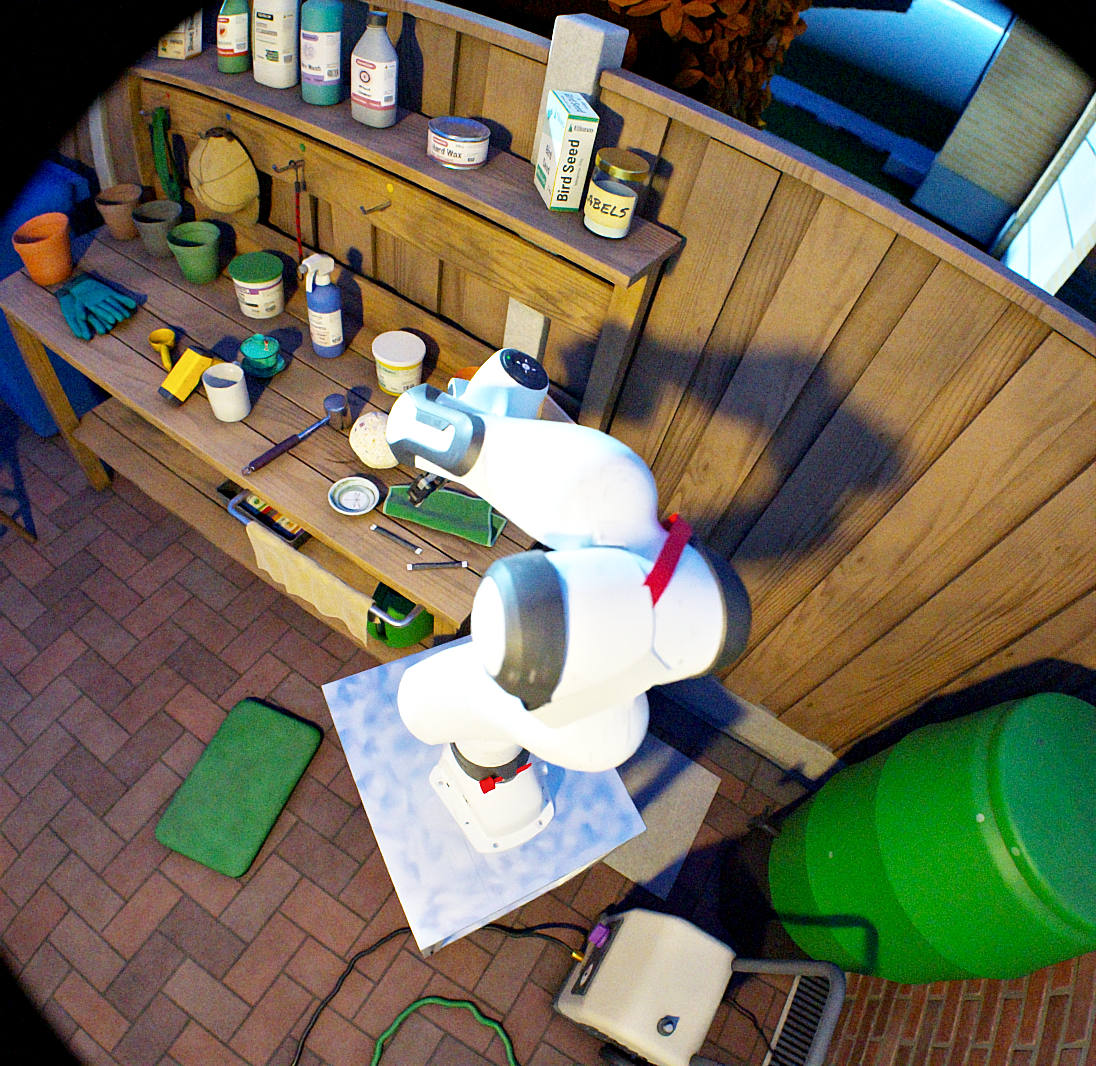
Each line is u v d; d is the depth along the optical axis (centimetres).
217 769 155.9
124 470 168.7
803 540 135.1
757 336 108.6
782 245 97.3
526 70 94.1
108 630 170.1
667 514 150.2
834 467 119.0
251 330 139.8
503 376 73.2
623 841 101.1
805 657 161.0
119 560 182.3
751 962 113.4
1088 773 91.0
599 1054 138.5
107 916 133.0
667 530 51.8
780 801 194.8
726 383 120.2
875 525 123.4
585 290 113.6
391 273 142.4
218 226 149.8
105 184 164.2
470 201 92.0
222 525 167.6
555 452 47.8
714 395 123.4
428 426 63.1
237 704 166.5
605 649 41.0
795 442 121.6
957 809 93.7
